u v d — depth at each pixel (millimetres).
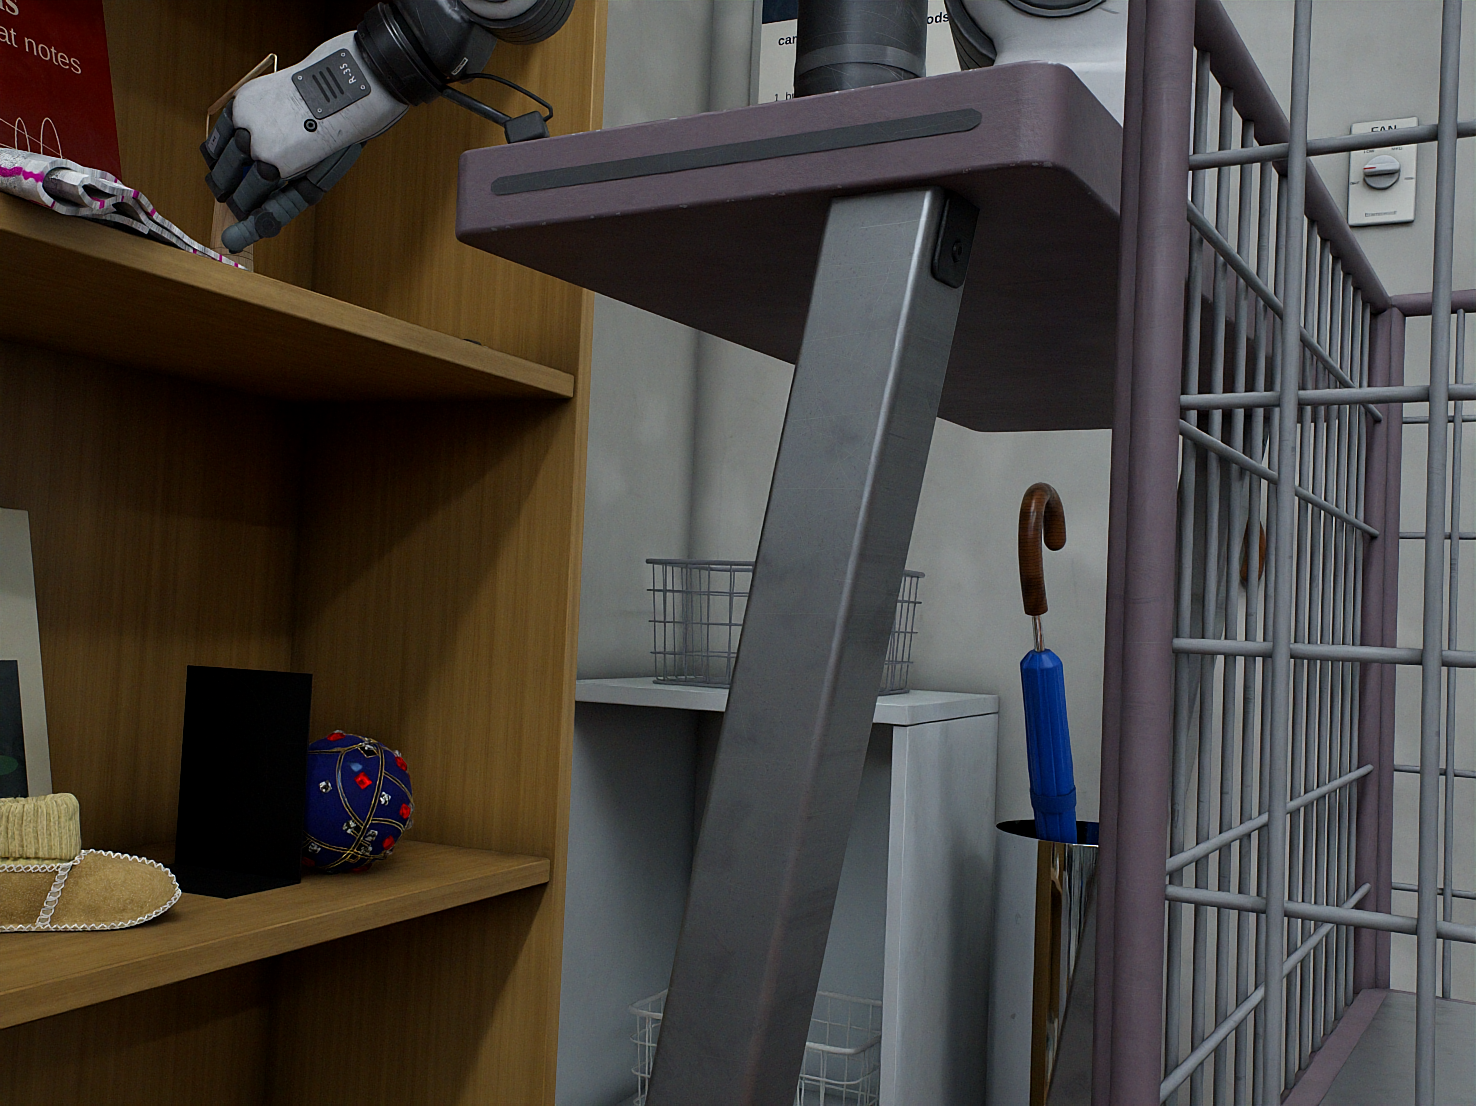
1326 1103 597
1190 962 1746
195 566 1228
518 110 1257
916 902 1573
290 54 1317
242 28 1264
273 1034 1315
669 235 493
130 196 781
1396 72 1705
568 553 1211
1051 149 404
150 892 903
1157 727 381
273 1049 1314
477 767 1238
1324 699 695
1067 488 1840
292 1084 1302
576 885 1747
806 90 484
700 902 449
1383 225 1701
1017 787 1846
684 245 505
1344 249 692
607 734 1805
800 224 472
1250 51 1776
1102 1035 389
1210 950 1737
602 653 1854
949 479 1906
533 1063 1198
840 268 437
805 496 439
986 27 733
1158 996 380
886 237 430
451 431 1269
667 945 1961
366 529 1303
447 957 1240
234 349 1051
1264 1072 364
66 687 1116
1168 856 858
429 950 1248
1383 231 1701
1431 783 349
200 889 1007
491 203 498
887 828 1904
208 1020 1254
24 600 1038
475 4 903
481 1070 1219
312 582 1326
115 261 796
